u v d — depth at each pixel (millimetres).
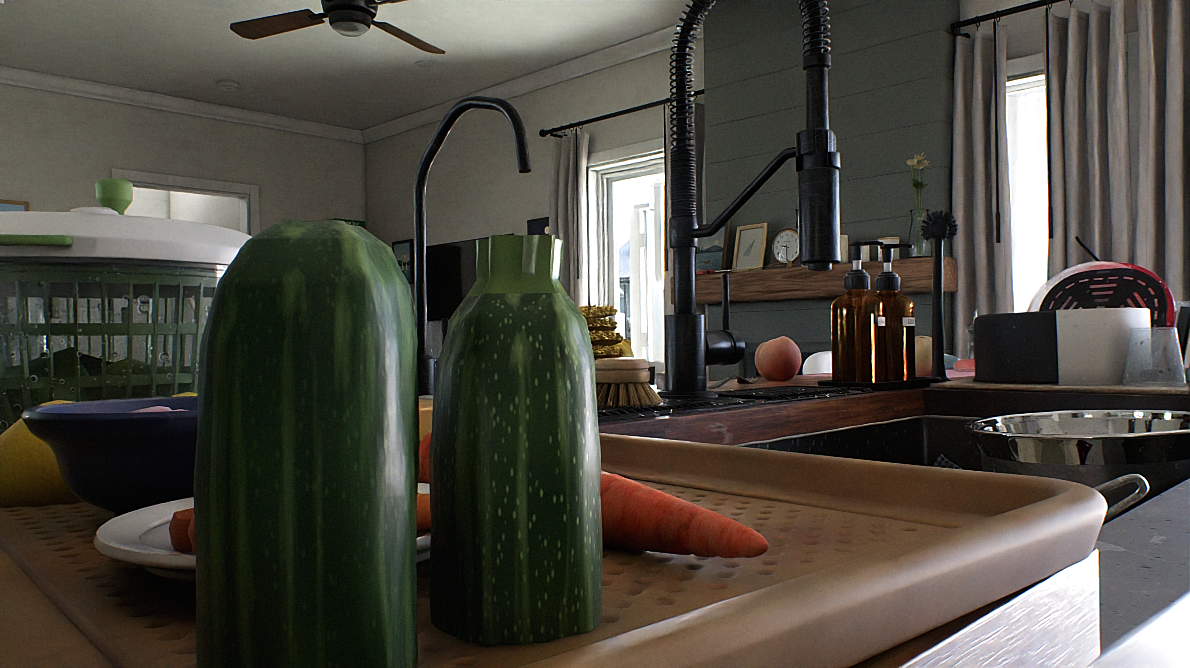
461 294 6135
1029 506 271
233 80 5668
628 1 4445
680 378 1071
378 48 5096
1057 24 3440
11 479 380
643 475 435
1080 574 298
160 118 6006
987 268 3585
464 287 6110
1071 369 1181
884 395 1180
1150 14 3165
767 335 4222
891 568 203
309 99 6132
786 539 297
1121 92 3216
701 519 259
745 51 4297
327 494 163
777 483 396
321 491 163
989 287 3611
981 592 235
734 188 4349
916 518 325
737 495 382
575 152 5274
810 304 4058
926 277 3486
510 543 197
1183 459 879
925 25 3668
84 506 378
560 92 5509
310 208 6779
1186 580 406
